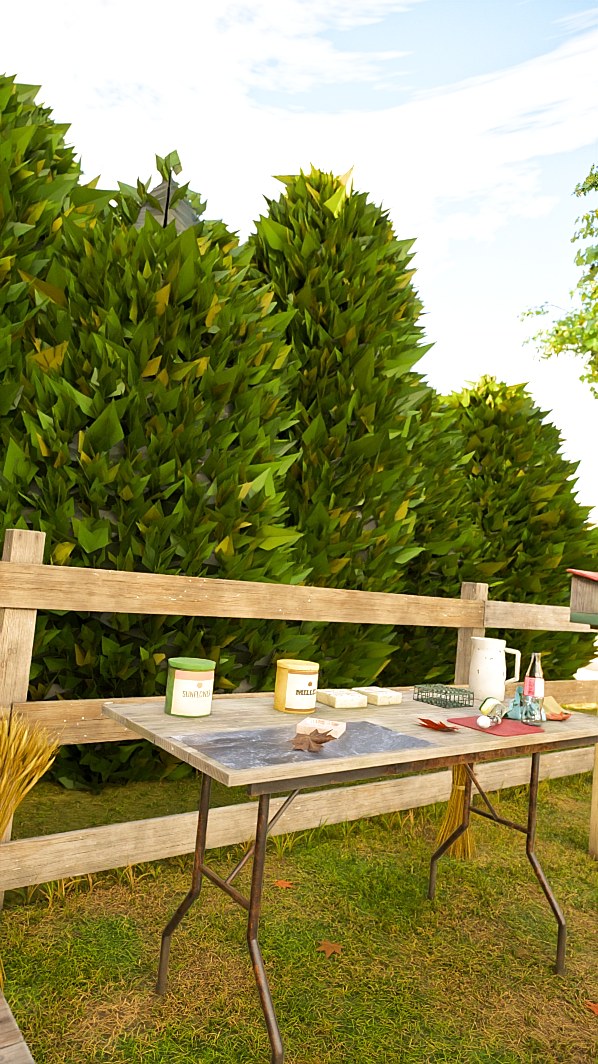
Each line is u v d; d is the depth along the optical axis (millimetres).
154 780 3406
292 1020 1652
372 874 2530
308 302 3885
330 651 4073
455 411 5405
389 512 4164
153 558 2926
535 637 5209
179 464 3058
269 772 1253
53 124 3780
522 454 5418
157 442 3018
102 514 2958
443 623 3281
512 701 2077
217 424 3097
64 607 2141
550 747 1907
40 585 2095
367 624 4215
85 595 2183
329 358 3944
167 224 3920
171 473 2971
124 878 2316
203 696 1644
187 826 2417
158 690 3104
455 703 2171
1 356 2932
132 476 3002
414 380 4529
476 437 5401
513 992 1859
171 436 2997
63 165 3598
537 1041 1634
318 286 3901
